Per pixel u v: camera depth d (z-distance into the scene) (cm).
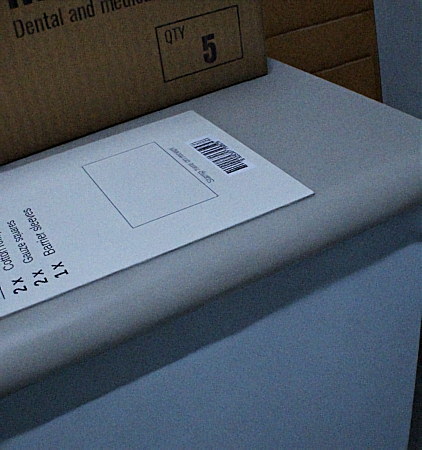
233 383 38.6
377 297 42.1
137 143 42.1
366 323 42.8
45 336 28.4
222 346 36.7
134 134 43.4
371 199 35.0
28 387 31.1
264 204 33.8
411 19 103.1
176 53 45.3
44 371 28.7
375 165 36.2
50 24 39.8
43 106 42.0
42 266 31.6
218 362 37.1
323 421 45.5
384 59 112.0
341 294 40.1
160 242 32.1
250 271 32.3
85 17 40.8
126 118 45.6
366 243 39.2
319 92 46.0
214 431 39.7
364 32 101.4
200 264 31.3
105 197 36.6
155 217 34.1
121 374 33.8
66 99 42.6
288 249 33.1
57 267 31.3
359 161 36.8
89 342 29.2
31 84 40.9
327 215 33.9
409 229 40.8
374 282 41.3
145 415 36.1
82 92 43.0
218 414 39.2
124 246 32.2
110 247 32.2
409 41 105.6
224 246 31.9
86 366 32.4
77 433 34.1
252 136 41.2
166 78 45.8
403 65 109.1
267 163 37.6
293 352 40.2
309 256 34.5
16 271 31.5
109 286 30.0
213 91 48.6
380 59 111.6
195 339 35.4
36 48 40.0
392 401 49.2
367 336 43.5
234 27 46.8
